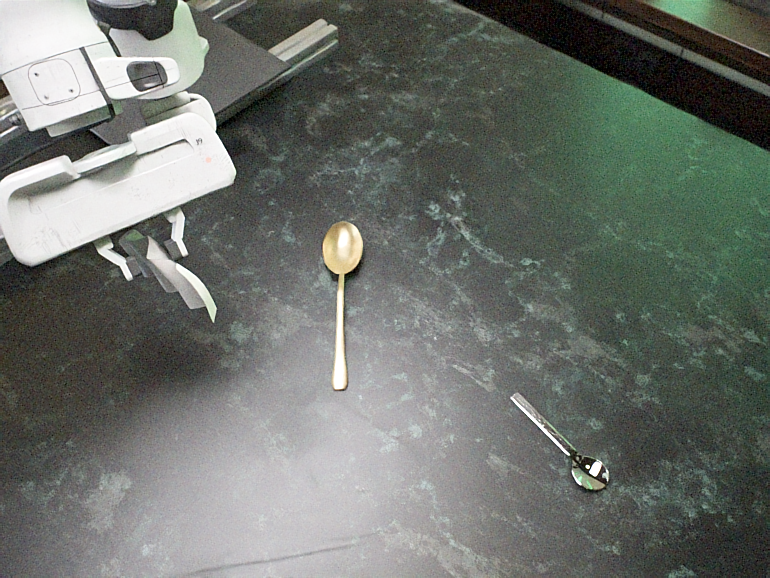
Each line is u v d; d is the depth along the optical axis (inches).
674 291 32.85
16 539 25.68
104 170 22.17
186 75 38.63
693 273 33.52
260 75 39.71
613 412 29.01
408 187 36.89
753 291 32.89
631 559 25.42
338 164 37.91
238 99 38.48
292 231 34.94
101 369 30.06
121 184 22.42
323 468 27.43
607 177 37.46
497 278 33.24
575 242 34.65
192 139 23.10
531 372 30.13
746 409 29.14
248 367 30.17
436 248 34.34
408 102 41.16
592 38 93.69
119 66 20.97
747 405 29.25
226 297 32.43
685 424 28.70
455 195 36.56
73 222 22.02
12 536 25.75
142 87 21.42
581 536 25.91
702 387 29.75
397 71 42.97
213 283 32.92
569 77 42.74
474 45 44.69
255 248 34.25
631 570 25.19
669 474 27.39
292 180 37.14
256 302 32.27
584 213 35.85
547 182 37.20
